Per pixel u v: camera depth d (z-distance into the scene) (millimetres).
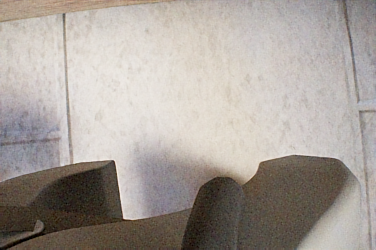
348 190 109
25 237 98
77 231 99
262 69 423
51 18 432
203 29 427
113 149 421
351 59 422
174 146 420
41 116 425
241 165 417
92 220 112
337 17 426
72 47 429
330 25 425
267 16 427
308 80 422
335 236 95
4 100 427
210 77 424
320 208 99
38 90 427
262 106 421
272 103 421
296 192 109
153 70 426
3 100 427
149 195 417
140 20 429
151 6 430
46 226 104
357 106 419
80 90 426
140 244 92
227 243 73
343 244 100
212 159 418
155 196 417
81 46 429
